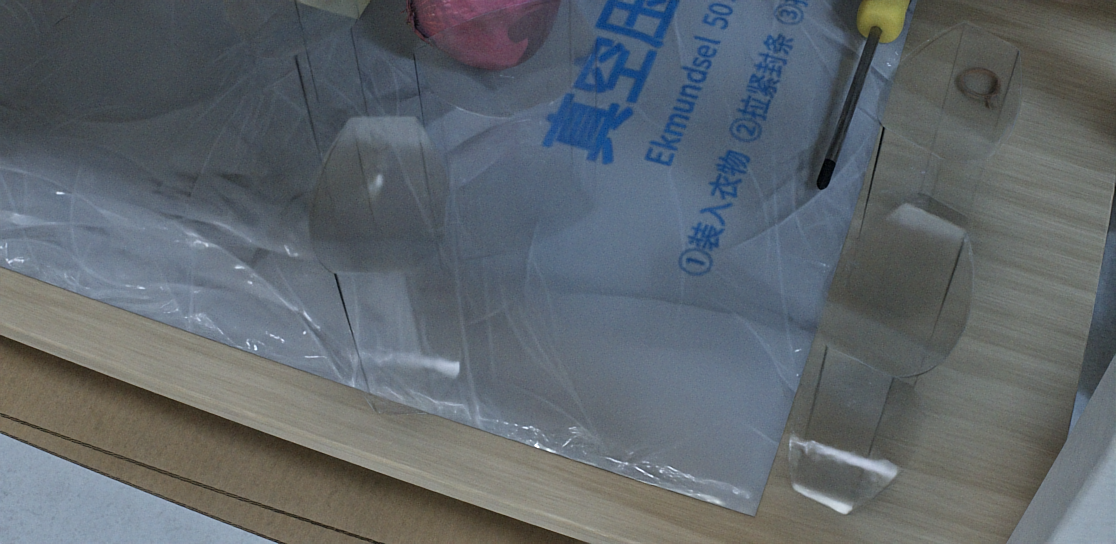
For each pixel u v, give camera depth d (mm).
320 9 774
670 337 656
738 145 713
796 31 750
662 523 609
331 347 660
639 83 734
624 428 633
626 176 704
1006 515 602
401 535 806
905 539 599
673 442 627
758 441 627
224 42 763
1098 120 714
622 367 649
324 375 653
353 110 733
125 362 661
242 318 671
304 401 647
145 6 783
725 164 705
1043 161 701
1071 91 724
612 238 686
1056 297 659
